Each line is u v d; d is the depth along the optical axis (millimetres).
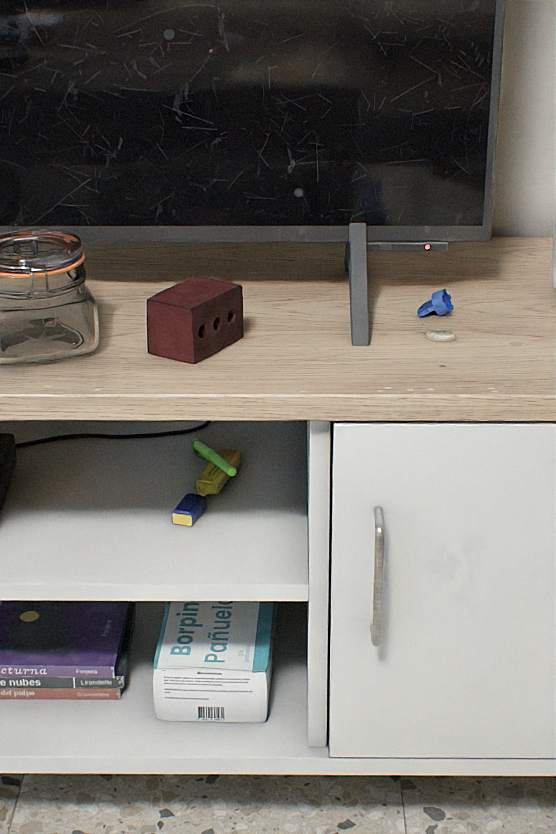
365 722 1290
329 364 1200
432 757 1307
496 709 1281
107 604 1475
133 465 1459
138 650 1471
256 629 1397
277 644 1480
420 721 1288
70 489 1412
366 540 1205
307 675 1397
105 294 1360
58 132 1261
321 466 1195
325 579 1244
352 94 1243
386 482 1180
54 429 1538
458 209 1287
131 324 1288
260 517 1357
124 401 1149
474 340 1248
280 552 1297
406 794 1442
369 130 1257
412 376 1176
